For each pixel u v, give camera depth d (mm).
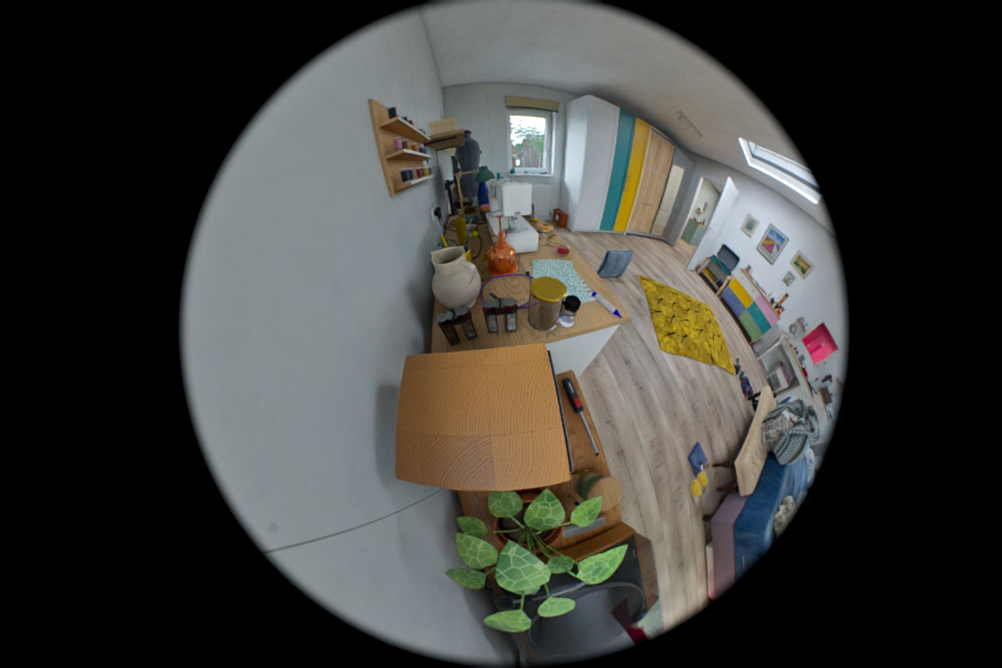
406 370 197
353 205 157
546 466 134
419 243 524
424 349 460
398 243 356
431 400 176
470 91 707
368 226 215
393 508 113
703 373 996
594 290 542
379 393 212
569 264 630
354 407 146
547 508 124
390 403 234
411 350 375
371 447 146
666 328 1326
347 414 129
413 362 204
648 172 1559
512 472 132
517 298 520
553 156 1826
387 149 190
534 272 595
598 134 1119
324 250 115
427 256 615
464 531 136
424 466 130
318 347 108
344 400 132
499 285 558
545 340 439
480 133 1349
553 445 147
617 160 1439
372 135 122
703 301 1626
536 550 131
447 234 859
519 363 204
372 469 125
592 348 614
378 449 157
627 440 824
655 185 1757
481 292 534
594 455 329
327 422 92
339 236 141
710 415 740
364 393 176
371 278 239
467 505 261
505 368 200
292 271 68
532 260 645
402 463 127
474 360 207
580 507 152
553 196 2459
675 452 674
